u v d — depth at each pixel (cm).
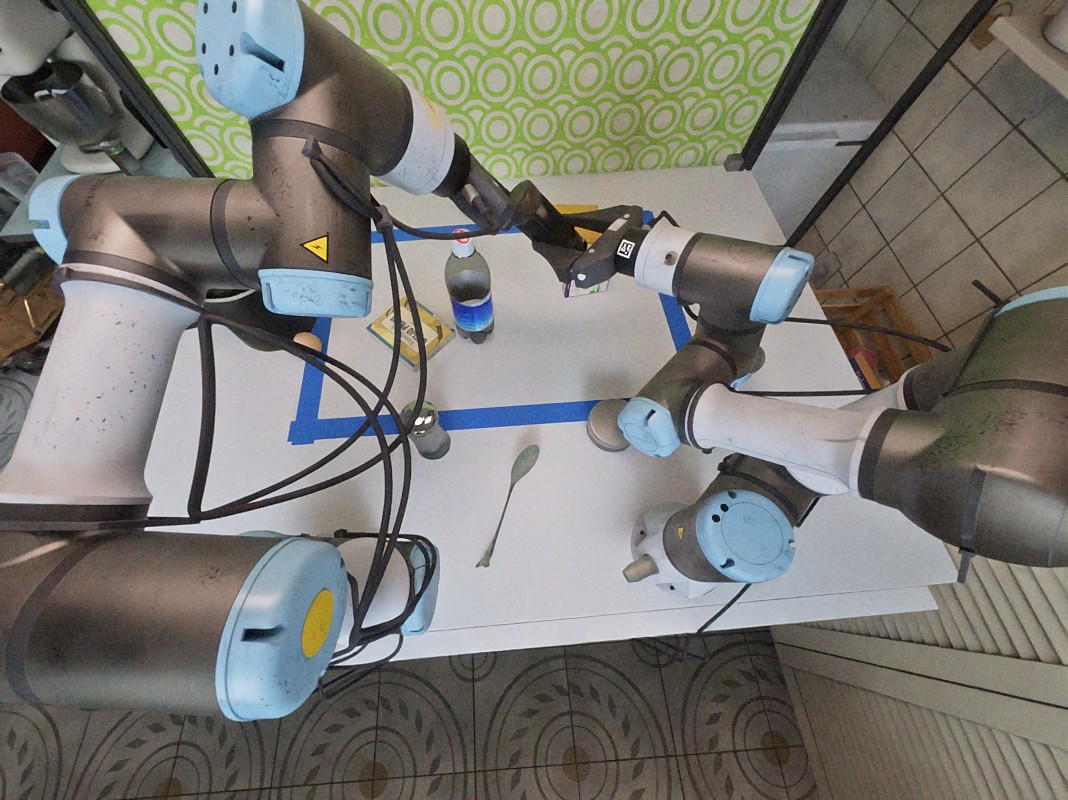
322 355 26.0
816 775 105.9
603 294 76.9
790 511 40.7
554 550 57.2
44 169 116.7
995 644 65.0
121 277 20.7
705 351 38.4
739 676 125.2
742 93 79.2
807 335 72.4
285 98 19.7
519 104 77.7
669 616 53.7
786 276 31.1
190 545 18.3
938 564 55.8
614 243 41.1
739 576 37.2
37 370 168.1
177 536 19.2
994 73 88.6
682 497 60.2
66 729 121.3
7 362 177.8
